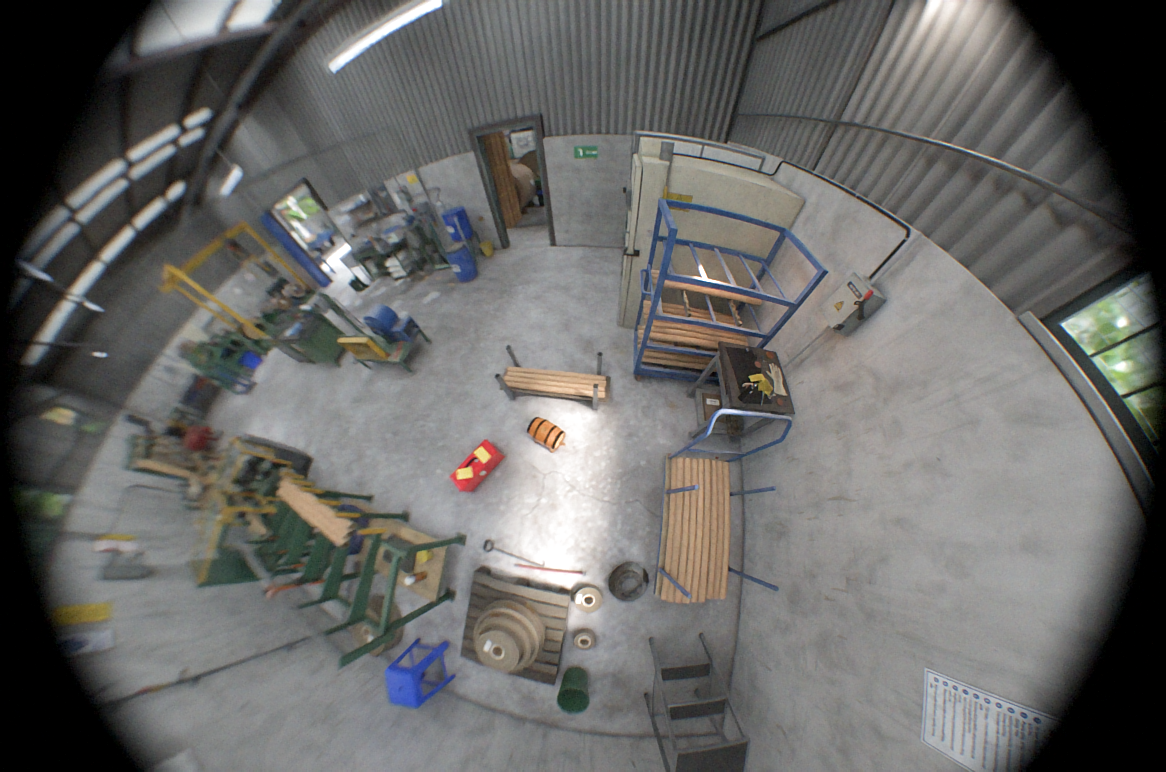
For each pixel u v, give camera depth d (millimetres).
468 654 1048
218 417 2387
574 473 1882
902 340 503
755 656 848
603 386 2053
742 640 1027
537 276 3246
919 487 383
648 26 845
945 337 324
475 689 968
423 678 963
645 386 2249
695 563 1229
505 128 1941
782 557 1025
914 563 314
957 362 286
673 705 663
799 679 506
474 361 2505
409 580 1086
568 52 1162
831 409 915
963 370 267
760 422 1513
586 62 1248
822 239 890
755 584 1167
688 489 1174
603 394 2011
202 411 2323
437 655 1003
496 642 934
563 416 2136
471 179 2597
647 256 1758
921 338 418
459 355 2566
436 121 1783
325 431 2132
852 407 773
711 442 1936
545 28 929
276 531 826
